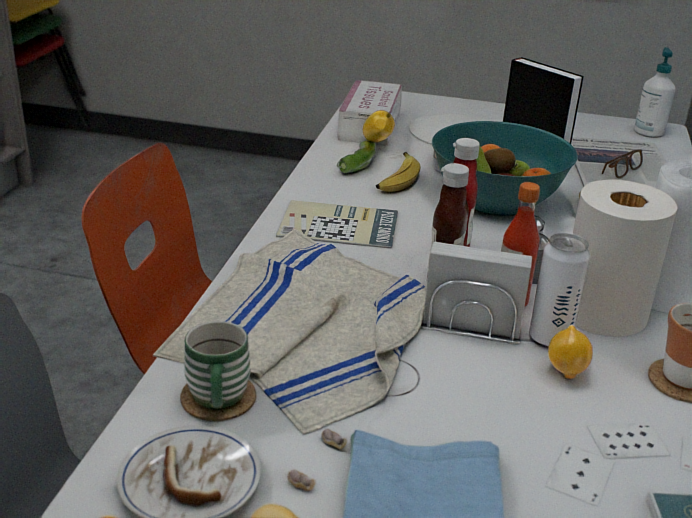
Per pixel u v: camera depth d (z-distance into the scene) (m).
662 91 2.025
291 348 1.247
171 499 0.988
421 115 2.144
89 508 0.979
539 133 1.771
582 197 1.288
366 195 1.729
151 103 3.751
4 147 3.278
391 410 1.153
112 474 1.027
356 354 1.255
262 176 3.557
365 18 3.363
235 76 3.602
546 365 1.257
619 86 3.266
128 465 1.019
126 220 1.658
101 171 3.527
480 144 1.803
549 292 1.250
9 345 1.278
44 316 2.605
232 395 1.118
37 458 1.331
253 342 1.252
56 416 1.367
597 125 2.140
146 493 0.991
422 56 3.383
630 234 1.243
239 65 3.575
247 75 3.588
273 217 1.626
